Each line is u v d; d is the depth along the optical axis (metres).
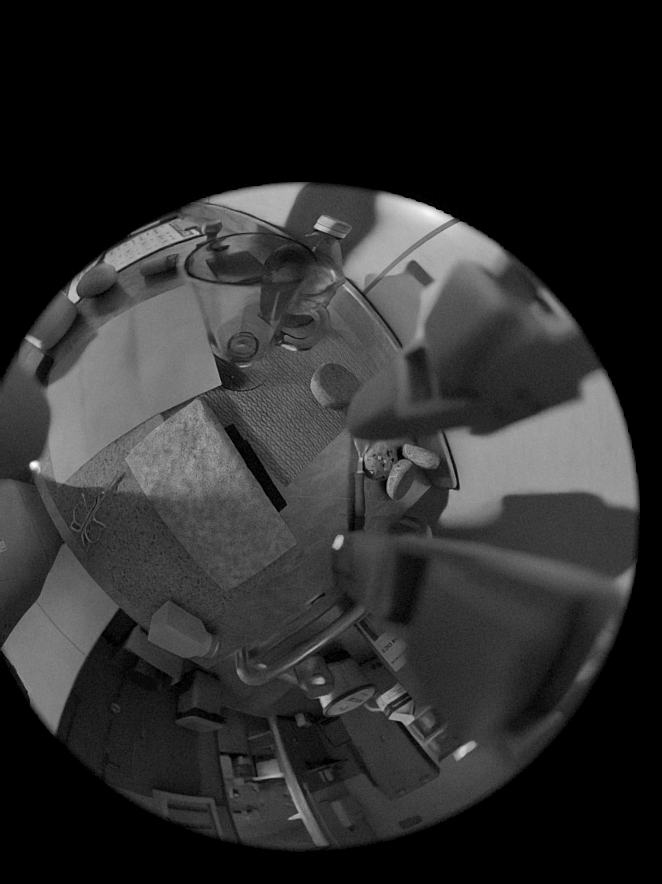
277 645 0.329
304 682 0.261
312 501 0.237
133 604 0.184
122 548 0.169
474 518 0.270
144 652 0.766
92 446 0.128
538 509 0.136
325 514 0.246
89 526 0.145
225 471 0.185
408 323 0.140
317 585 0.269
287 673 0.370
